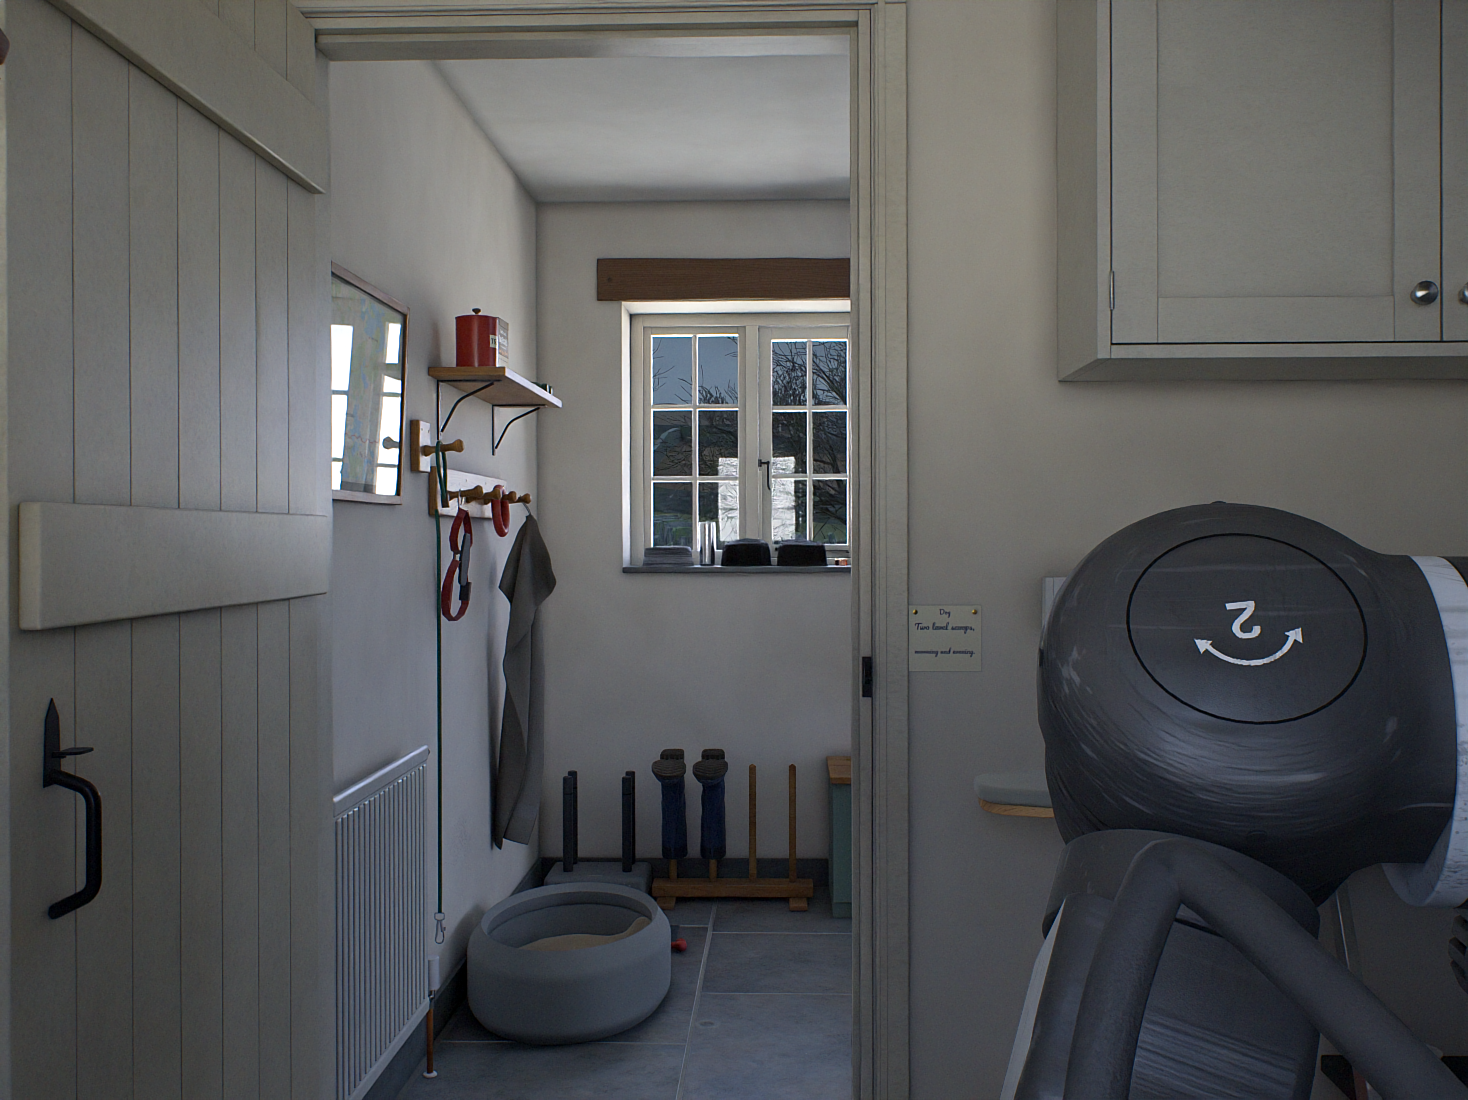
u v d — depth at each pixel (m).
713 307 5.017
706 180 4.600
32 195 1.332
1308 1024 0.325
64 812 1.388
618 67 3.491
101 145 1.467
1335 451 2.107
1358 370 1.990
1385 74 1.844
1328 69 1.846
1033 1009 0.347
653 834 4.902
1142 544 0.385
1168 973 0.332
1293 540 0.377
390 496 3.014
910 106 2.126
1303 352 1.840
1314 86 1.847
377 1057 2.734
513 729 4.125
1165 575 0.377
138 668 1.548
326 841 2.274
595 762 4.908
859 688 2.152
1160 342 1.847
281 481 1.991
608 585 4.904
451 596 3.481
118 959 1.500
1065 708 0.371
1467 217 1.833
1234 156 1.851
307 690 2.097
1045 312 2.121
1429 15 1.834
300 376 2.071
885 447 2.116
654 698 4.900
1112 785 0.361
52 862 1.365
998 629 2.125
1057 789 0.413
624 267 4.882
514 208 4.504
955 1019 2.129
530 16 2.145
